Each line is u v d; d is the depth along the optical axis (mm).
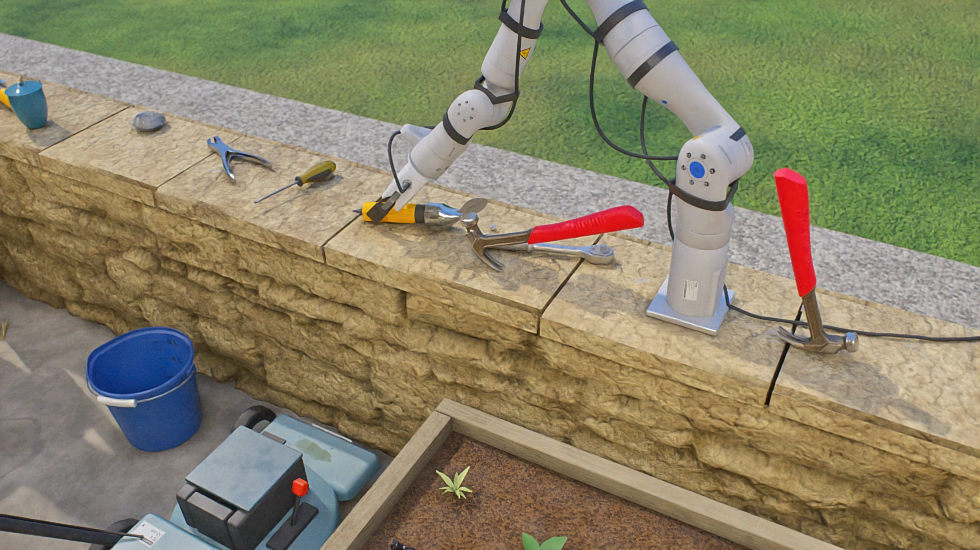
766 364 1352
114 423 2088
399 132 1591
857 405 1272
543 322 1469
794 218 1241
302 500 1692
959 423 1239
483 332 1599
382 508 1389
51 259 2315
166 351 2077
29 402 2151
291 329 1911
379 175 1883
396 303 1679
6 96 2191
